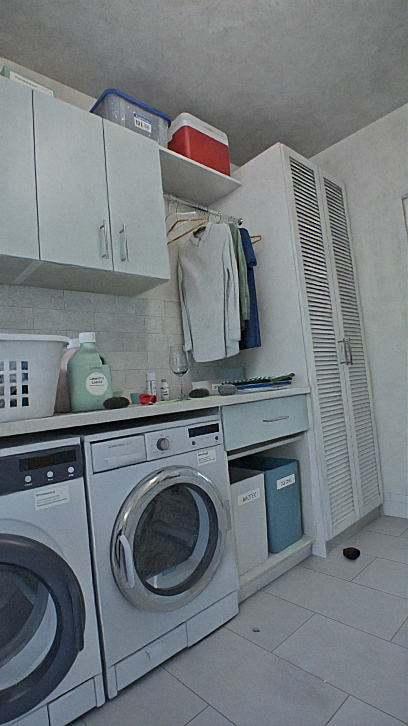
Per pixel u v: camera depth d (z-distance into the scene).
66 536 1.083
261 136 2.477
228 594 1.487
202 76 1.934
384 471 2.448
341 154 2.591
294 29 1.696
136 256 1.676
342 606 1.503
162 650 1.223
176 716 1.046
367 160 2.456
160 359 2.113
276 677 1.161
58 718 1.001
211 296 2.032
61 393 1.399
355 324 2.440
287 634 1.368
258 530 1.738
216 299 1.995
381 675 1.116
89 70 1.821
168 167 2.034
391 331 2.390
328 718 0.987
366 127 2.449
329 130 2.468
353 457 2.205
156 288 2.159
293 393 1.876
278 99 2.149
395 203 2.324
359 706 1.013
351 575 1.738
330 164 2.657
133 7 1.523
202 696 1.113
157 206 1.789
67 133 1.506
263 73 1.948
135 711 1.075
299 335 2.026
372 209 2.448
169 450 1.362
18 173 1.355
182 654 1.314
